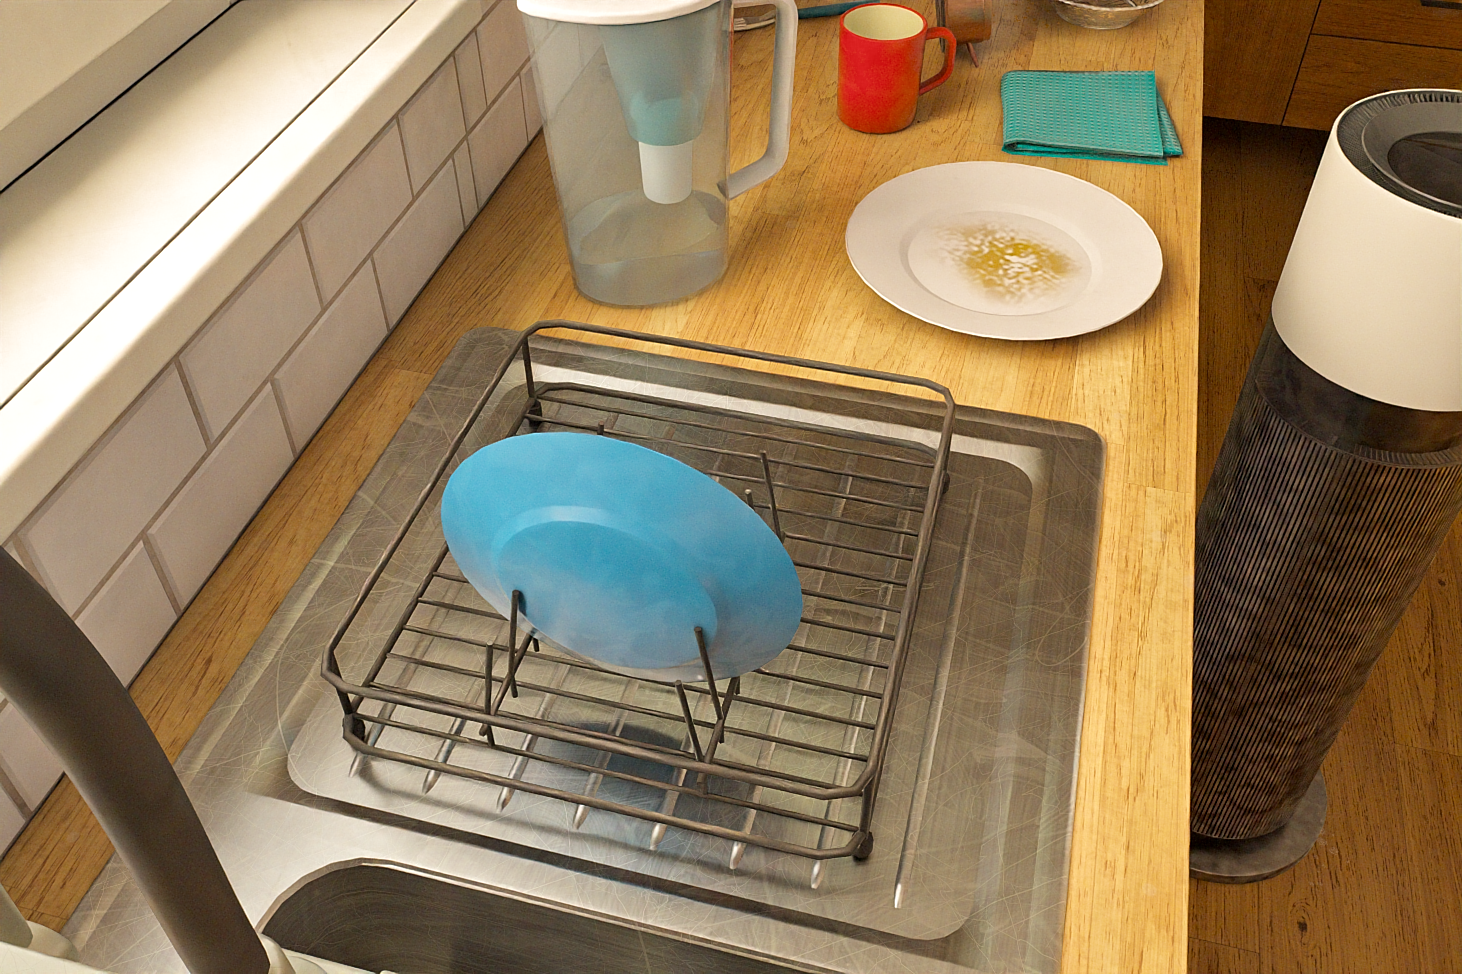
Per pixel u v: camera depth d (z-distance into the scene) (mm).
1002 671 801
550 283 1085
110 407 676
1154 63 1365
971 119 1281
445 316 1052
